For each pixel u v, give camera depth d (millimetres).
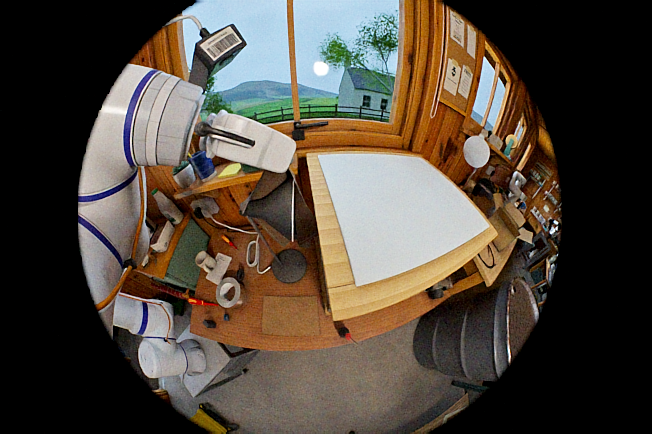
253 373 507
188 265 462
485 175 631
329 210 195
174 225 453
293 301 409
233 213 604
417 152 466
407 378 411
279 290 439
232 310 364
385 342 697
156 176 325
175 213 434
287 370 570
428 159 509
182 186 305
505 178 707
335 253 148
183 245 457
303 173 510
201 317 313
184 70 137
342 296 114
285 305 397
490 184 517
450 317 464
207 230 666
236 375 382
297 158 411
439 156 495
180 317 675
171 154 65
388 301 106
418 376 391
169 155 64
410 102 330
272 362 607
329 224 177
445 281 331
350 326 345
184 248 460
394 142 461
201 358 227
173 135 56
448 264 120
